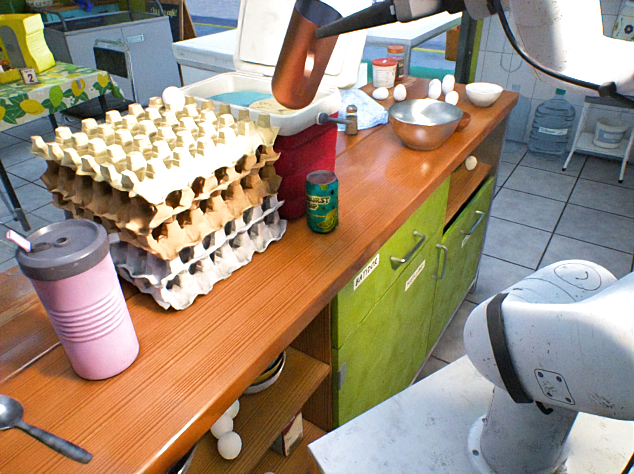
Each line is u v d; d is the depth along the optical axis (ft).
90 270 1.882
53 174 2.666
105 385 2.152
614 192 9.904
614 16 9.948
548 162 11.171
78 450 1.883
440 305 5.671
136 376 2.191
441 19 11.612
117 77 12.809
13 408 2.043
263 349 2.321
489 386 2.424
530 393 1.376
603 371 1.125
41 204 9.951
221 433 2.876
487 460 2.038
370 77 14.784
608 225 8.858
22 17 9.357
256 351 2.305
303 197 3.258
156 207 2.200
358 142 4.472
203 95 3.509
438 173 3.884
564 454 1.959
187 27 15.045
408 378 5.370
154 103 3.007
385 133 4.623
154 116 2.839
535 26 1.493
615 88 1.398
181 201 2.323
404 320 4.532
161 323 2.479
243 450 2.913
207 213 2.604
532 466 1.885
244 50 3.648
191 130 2.695
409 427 2.237
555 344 1.226
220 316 2.515
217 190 2.479
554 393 1.287
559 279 1.518
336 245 3.044
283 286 2.712
